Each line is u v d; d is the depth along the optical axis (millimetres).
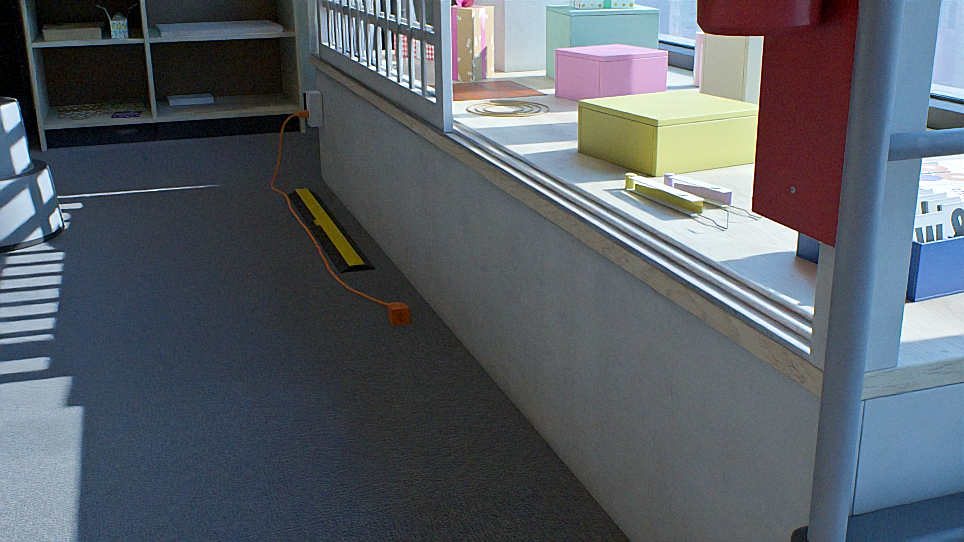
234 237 3072
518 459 1771
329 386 2063
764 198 1048
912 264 1182
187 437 1861
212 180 3776
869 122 858
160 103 4795
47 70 4701
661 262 1339
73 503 1650
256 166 3993
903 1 833
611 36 2794
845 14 901
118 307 2509
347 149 3257
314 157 4139
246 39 4942
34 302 2550
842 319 915
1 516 1616
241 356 2213
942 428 1059
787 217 1014
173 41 4363
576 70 2560
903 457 1053
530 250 1798
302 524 1585
